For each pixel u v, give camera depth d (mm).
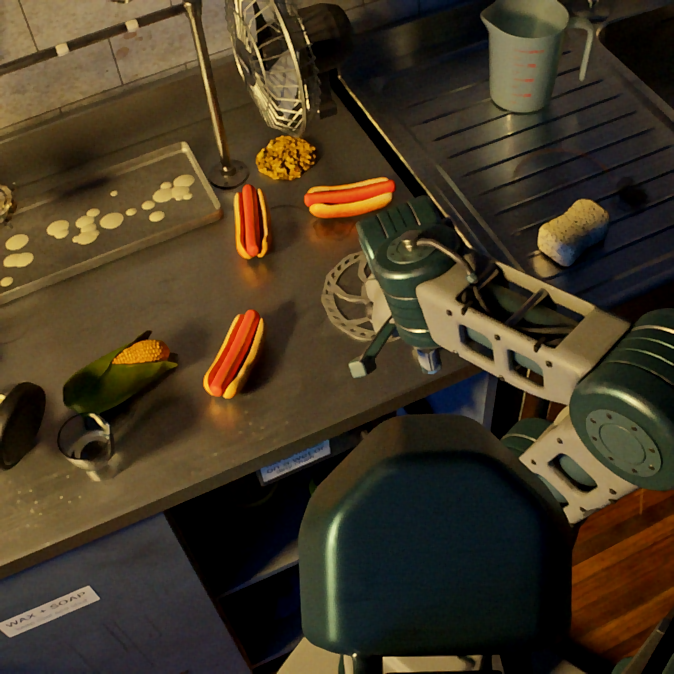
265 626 1713
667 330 577
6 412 943
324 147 1339
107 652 1297
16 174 1318
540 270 1193
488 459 250
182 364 1121
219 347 1132
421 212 757
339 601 255
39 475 1040
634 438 563
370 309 941
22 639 1153
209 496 1459
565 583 264
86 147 1339
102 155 1365
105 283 1210
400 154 1333
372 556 252
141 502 1010
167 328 1156
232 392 1056
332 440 1146
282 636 1699
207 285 1195
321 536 258
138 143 1376
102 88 1294
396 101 1417
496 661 268
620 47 1556
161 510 1036
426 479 249
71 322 1173
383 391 1077
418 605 253
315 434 1058
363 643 255
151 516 1057
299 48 1087
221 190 1300
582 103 1387
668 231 1218
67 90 1270
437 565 251
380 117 1386
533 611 251
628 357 570
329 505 262
